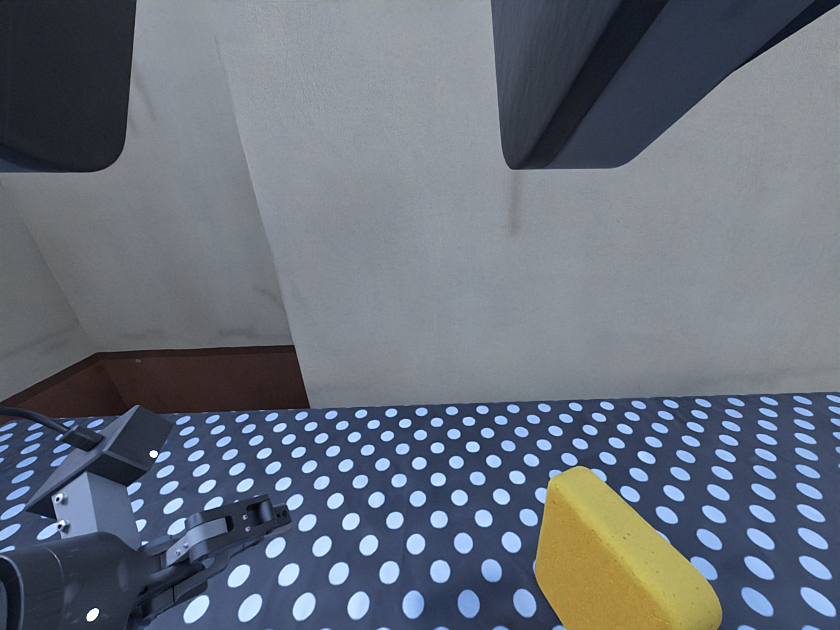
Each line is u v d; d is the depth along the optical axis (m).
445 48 0.559
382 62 0.568
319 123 0.609
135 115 1.028
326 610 0.384
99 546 0.176
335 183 0.652
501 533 0.454
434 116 0.600
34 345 1.191
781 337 0.774
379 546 0.447
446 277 0.729
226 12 0.545
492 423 0.652
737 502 0.480
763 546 0.425
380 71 0.574
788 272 0.709
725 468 0.532
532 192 0.651
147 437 0.234
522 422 0.651
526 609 0.375
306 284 0.743
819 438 0.580
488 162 0.630
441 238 0.693
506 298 0.747
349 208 0.671
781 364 0.805
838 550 0.417
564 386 0.846
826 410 0.642
